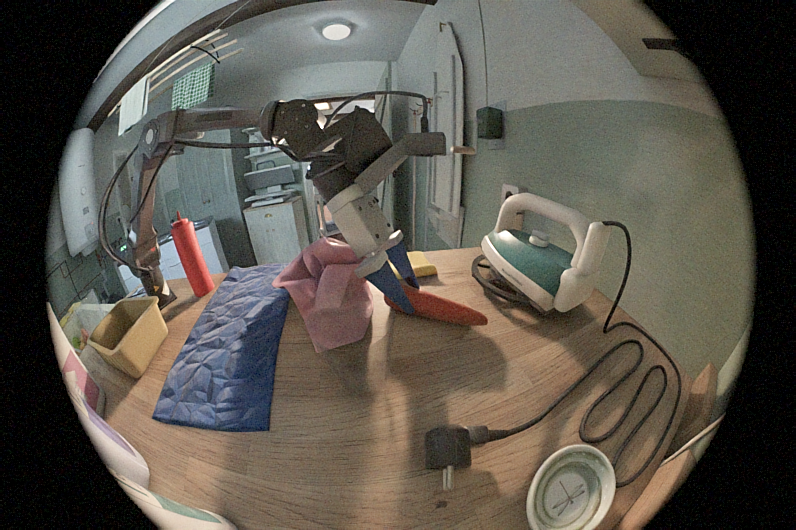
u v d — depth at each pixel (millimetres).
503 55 424
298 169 2127
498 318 286
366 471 116
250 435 124
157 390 114
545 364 202
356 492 98
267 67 1308
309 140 199
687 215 103
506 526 57
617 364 166
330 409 169
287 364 212
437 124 965
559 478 77
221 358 197
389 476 113
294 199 2056
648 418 76
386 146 216
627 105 155
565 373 183
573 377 175
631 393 120
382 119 1637
